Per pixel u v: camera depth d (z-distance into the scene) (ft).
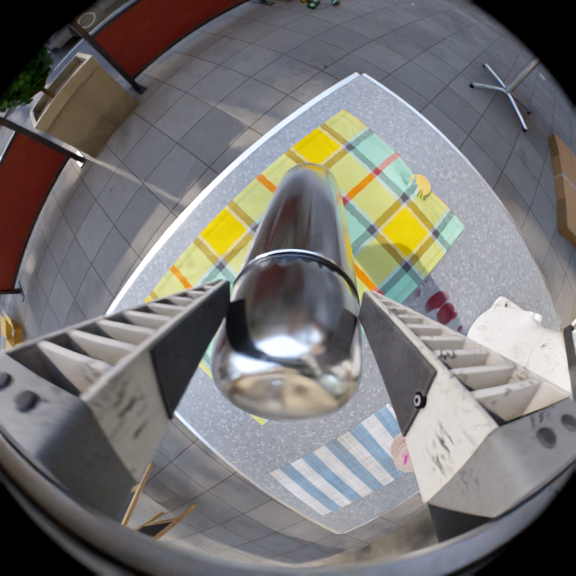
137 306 0.193
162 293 1.241
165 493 3.955
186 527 3.956
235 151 3.629
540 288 1.001
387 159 1.104
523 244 1.017
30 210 3.520
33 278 4.294
